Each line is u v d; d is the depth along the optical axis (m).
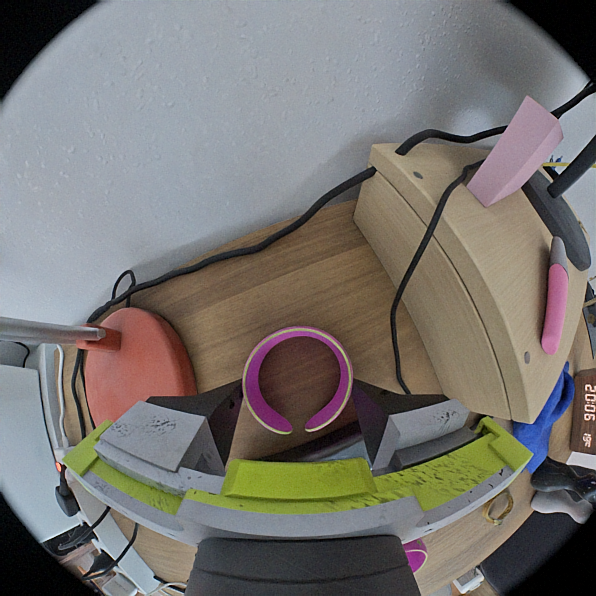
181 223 0.166
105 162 0.070
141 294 0.162
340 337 0.143
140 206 0.122
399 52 0.060
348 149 0.161
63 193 0.060
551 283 0.054
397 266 0.138
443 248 0.087
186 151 0.104
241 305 0.154
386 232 0.134
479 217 0.077
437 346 0.119
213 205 0.167
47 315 0.124
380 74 0.083
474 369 0.085
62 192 0.059
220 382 0.135
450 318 0.098
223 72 0.061
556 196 0.073
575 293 0.057
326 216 0.180
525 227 0.076
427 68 0.071
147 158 0.091
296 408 0.128
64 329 0.061
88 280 0.144
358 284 0.156
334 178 0.196
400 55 0.063
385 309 0.149
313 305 0.152
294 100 0.099
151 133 0.076
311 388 0.132
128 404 0.102
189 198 0.146
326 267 0.162
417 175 0.085
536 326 0.055
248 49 0.051
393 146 0.097
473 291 0.075
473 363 0.085
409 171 0.087
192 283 0.163
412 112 0.123
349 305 0.151
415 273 0.120
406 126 0.141
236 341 0.145
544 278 0.063
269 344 0.135
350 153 0.167
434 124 0.139
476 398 0.084
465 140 0.087
